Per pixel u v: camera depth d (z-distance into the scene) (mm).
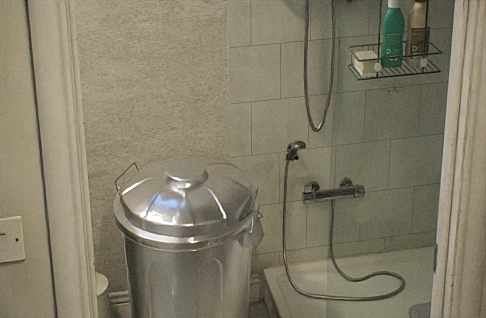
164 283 2985
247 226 2993
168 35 3341
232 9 3351
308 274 3774
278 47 3443
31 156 1751
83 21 3255
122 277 3657
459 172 1981
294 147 3354
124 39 3311
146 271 2998
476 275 2061
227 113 3503
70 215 1797
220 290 3029
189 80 3421
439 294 2123
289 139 3591
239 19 3370
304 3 3403
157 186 3040
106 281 3499
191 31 3355
